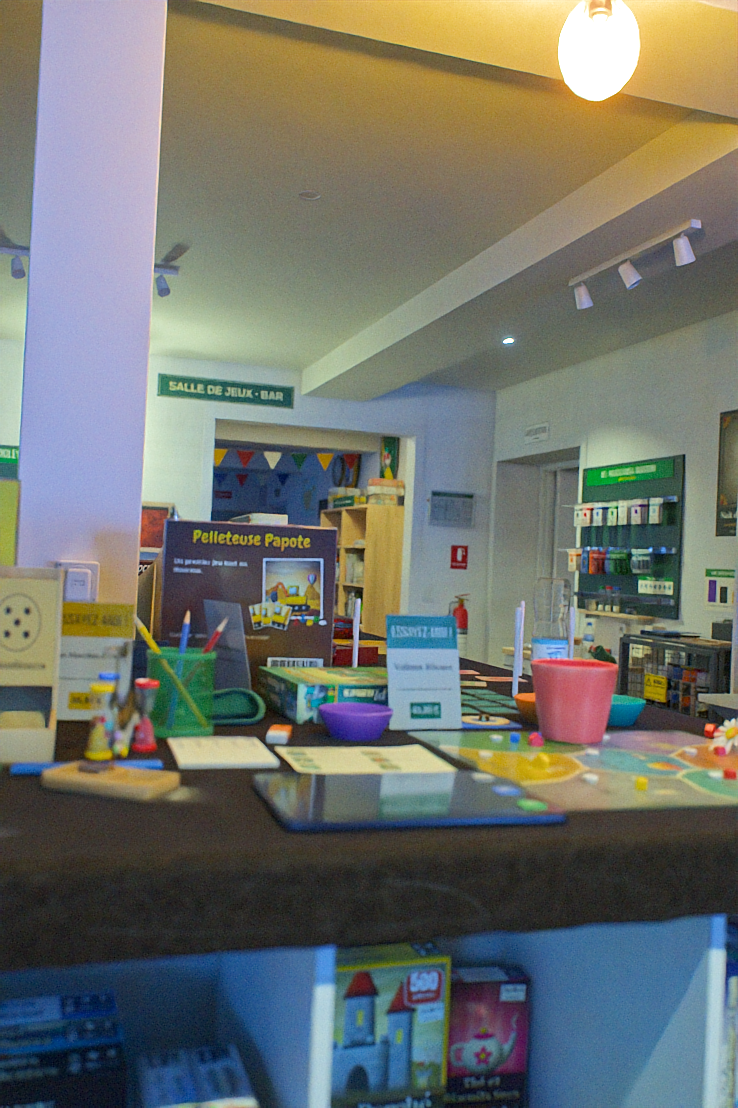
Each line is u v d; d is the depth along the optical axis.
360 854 0.750
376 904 0.749
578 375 6.132
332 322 5.378
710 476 4.878
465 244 3.975
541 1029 1.134
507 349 5.842
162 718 1.219
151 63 1.712
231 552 1.536
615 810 0.912
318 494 11.677
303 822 0.790
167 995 1.101
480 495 7.192
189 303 5.113
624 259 3.446
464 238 3.903
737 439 4.701
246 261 4.340
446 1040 1.072
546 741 1.255
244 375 6.661
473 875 0.774
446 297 4.397
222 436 9.237
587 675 1.229
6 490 1.215
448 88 2.684
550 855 0.795
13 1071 0.797
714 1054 0.868
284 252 4.188
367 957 1.060
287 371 6.752
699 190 2.866
